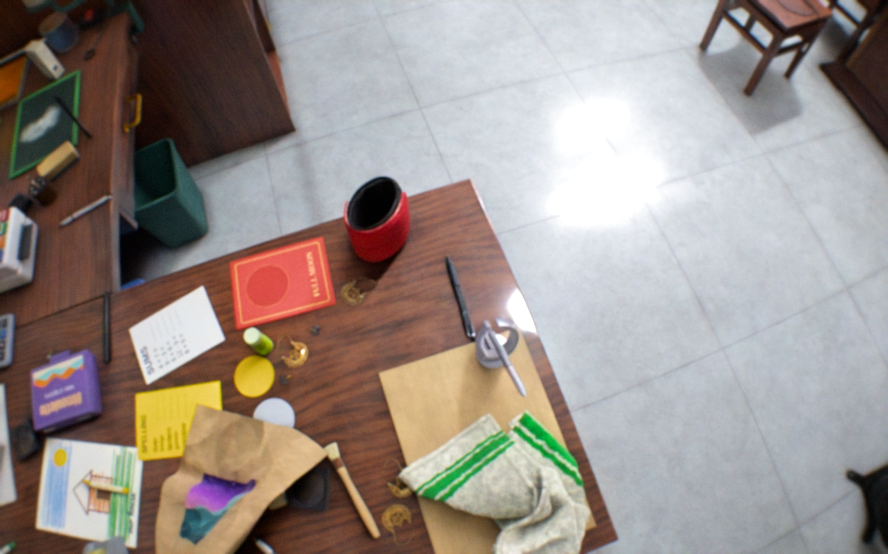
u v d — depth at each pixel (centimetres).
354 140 184.9
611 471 133.3
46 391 70.5
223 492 65.1
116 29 112.4
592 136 180.3
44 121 99.6
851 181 167.8
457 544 62.2
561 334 150.7
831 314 146.7
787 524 121.6
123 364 75.1
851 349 141.1
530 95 189.7
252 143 186.5
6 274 77.2
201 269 81.4
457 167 177.3
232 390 72.7
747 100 185.8
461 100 190.2
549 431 67.7
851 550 115.3
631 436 136.9
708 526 124.3
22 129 99.6
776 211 163.9
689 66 194.3
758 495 126.2
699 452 133.2
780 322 147.1
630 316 151.6
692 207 166.1
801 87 188.7
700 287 154.0
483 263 79.0
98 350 76.3
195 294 79.3
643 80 191.3
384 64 200.8
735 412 136.9
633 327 150.1
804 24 153.4
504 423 68.5
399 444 68.5
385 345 74.5
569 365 146.7
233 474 66.1
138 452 68.9
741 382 140.5
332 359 74.0
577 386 144.0
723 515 125.1
